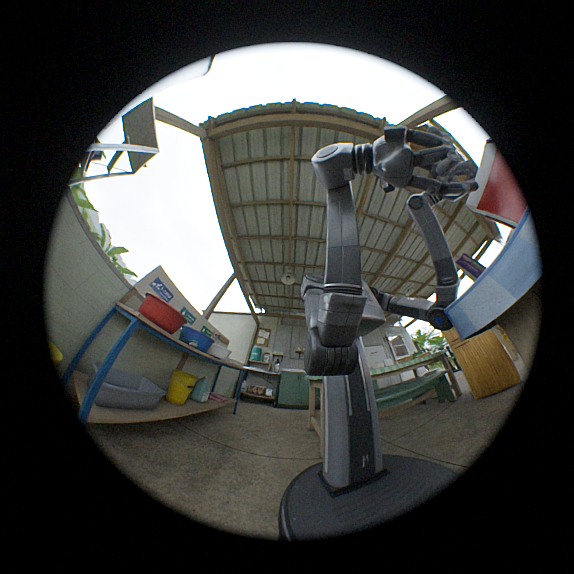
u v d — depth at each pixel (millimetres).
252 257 2360
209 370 1216
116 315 258
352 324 161
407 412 651
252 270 2661
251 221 1703
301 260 2337
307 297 379
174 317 470
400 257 1848
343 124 420
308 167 1018
